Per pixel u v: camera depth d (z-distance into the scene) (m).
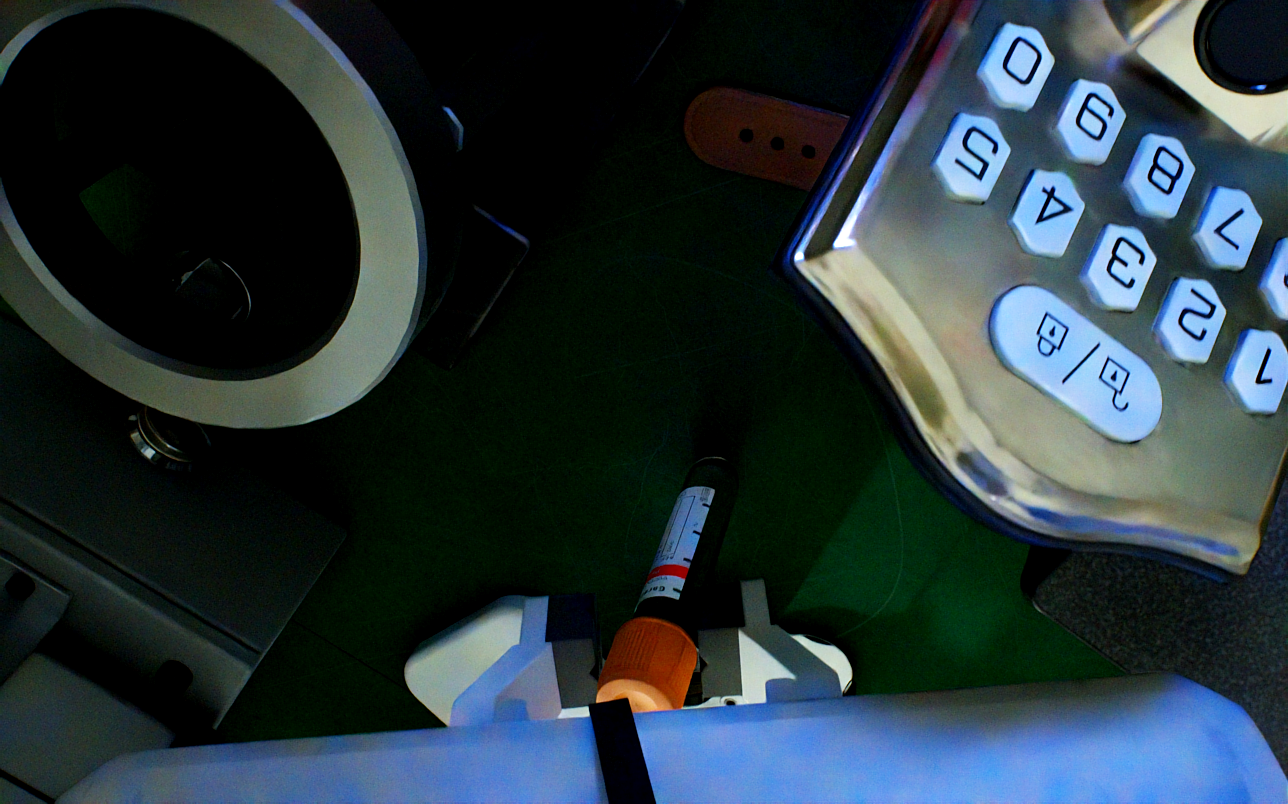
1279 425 0.178
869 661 0.341
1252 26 0.174
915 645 0.334
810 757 0.215
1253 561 0.233
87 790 0.221
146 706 0.330
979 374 0.162
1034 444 0.163
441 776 0.218
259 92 0.270
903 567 0.321
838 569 0.326
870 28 0.252
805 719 0.222
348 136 0.194
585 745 0.221
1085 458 0.166
